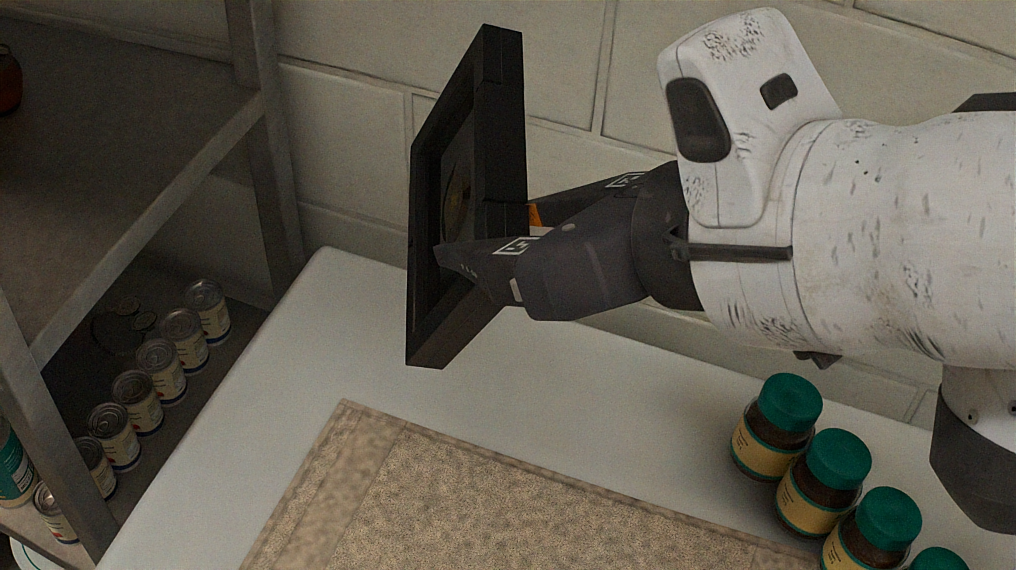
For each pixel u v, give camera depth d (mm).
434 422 877
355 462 838
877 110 808
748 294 346
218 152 942
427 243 627
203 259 1328
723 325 367
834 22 769
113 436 1065
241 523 793
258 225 1230
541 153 983
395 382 907
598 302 402
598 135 945
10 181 875
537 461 853
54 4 1088
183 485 815
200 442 847
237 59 966
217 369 1232
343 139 1070
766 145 339
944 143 293
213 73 1004
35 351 742
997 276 271
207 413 870
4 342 696
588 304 402
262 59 962
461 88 588
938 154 291
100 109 958
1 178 878
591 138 950
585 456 858
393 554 778
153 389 1124
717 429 883
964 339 291
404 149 1049
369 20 944
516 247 433
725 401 906
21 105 963
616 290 401
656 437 875
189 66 1013
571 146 963
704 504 827
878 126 334
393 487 823
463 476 834
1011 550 793
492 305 524
